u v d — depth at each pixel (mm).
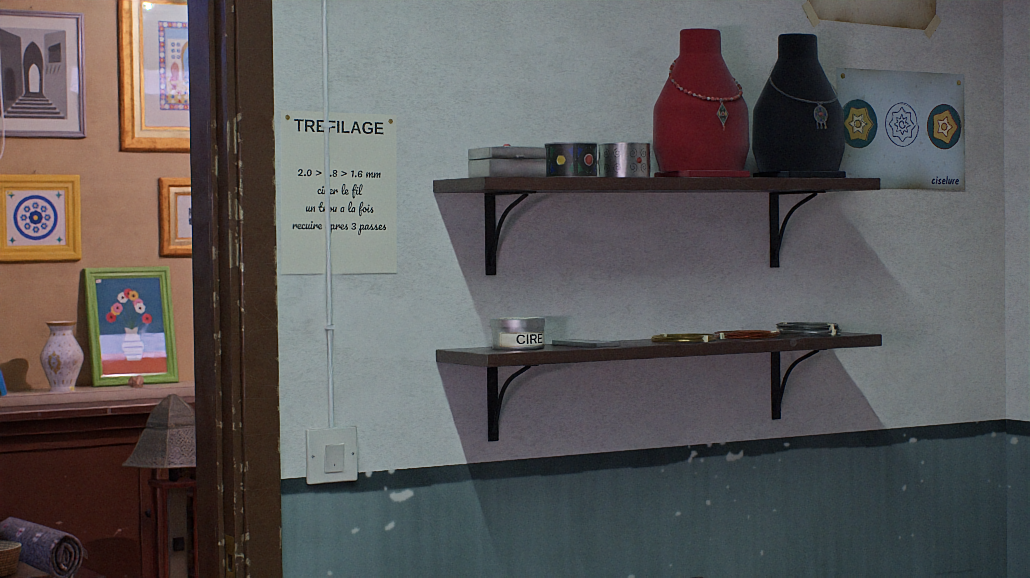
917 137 3480
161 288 7976
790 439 3347
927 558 3512
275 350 2842
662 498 3213
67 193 7784
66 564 6670
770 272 3319
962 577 3557
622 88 3158
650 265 3192
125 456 7450
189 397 7693
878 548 3453
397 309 2956
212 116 2841
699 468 3250
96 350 7791
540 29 3077
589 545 3141
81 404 7437
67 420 7299
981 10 3555
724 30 3260
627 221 3168
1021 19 3545
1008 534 3608
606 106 3143
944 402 3527
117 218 7909
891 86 3448
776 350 3126
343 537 2917
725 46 3262
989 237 3576
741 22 3278
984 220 3569
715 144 3087
